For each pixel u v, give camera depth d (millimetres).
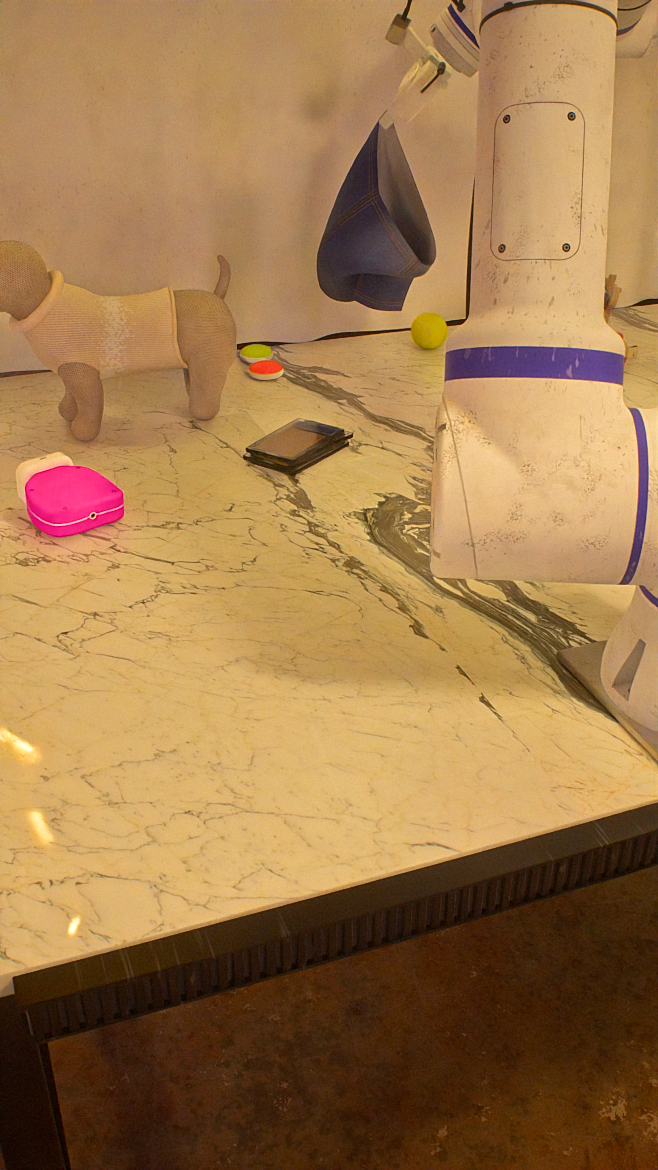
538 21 889
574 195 904
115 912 831
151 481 1506
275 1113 1545
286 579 1273
